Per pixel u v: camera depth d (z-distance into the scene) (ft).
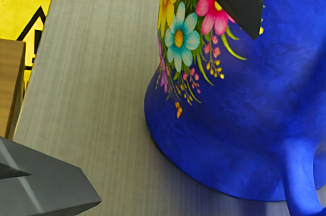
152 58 1.101
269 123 0.803
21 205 0.425
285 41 0.729
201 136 0.887
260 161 0.878
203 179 0.915
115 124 0.975
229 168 0.892
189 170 0.920
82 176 0.508
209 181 0.913
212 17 0.760
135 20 1.168
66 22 1.127
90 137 0.947
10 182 0.437
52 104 0.980
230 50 0.760
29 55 4.139
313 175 0.921
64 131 0.945
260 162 0.879
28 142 0.918
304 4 0.707
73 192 0.481
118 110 0.997
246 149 0.866
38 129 0.939
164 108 0.931
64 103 0.986
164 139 0.937
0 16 4.010
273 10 0.718
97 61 1.069
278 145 0.836
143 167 0.925
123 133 0.965
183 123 0.901
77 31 1.115
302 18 0.714
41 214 0.436
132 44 1.118
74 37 1.102
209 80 0.799
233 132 0.841
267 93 0.771
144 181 0.907
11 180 0.439
